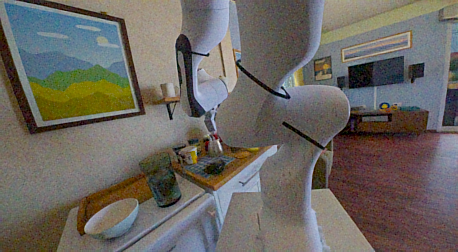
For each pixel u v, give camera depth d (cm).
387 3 212.2
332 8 238.9
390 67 242.3
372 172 157.3
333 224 32.8
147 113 80.0
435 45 199.6
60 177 51.6
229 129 22.3
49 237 47.9
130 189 62.2
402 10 214.4
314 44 14.6
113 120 66.9
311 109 20.0
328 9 242.3
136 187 63.5
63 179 52.3
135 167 74.8
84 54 56.7
